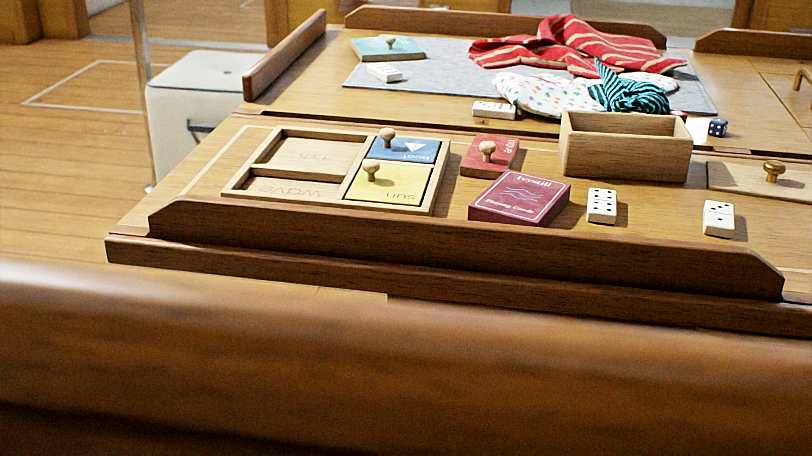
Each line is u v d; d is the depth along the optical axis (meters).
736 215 0.735
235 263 0.660
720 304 0.605
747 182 0.788
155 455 0.190
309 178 0.765
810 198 0.759
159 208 0.665
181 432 0.197
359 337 0.173
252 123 0.914
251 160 0.781
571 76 1.090
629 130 0.838
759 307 0.602
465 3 3.496
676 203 0.754
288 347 0.176
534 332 0.171
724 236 0.693
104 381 0.190
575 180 0.795
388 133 0.802
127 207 2.286
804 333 0.604
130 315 0.180
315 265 0.648
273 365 0.179
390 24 1.295
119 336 0.183
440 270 0.637
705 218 0.704
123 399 0.192
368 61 1.124
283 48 1.075
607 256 0.616
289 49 1.101
